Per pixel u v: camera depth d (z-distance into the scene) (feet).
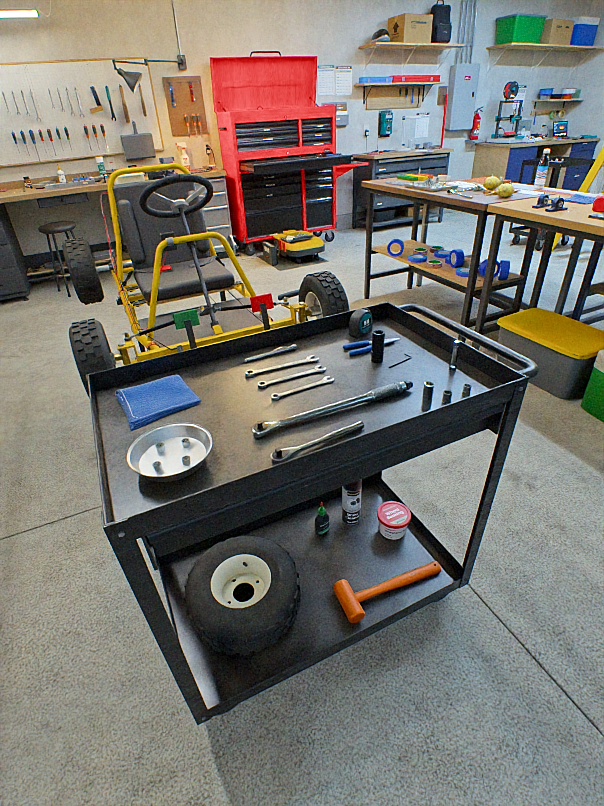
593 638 4.126
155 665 4.159
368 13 15.149
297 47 14.774
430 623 4.365
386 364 3.451
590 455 6.277
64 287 14.331
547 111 20.374
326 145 15.147
